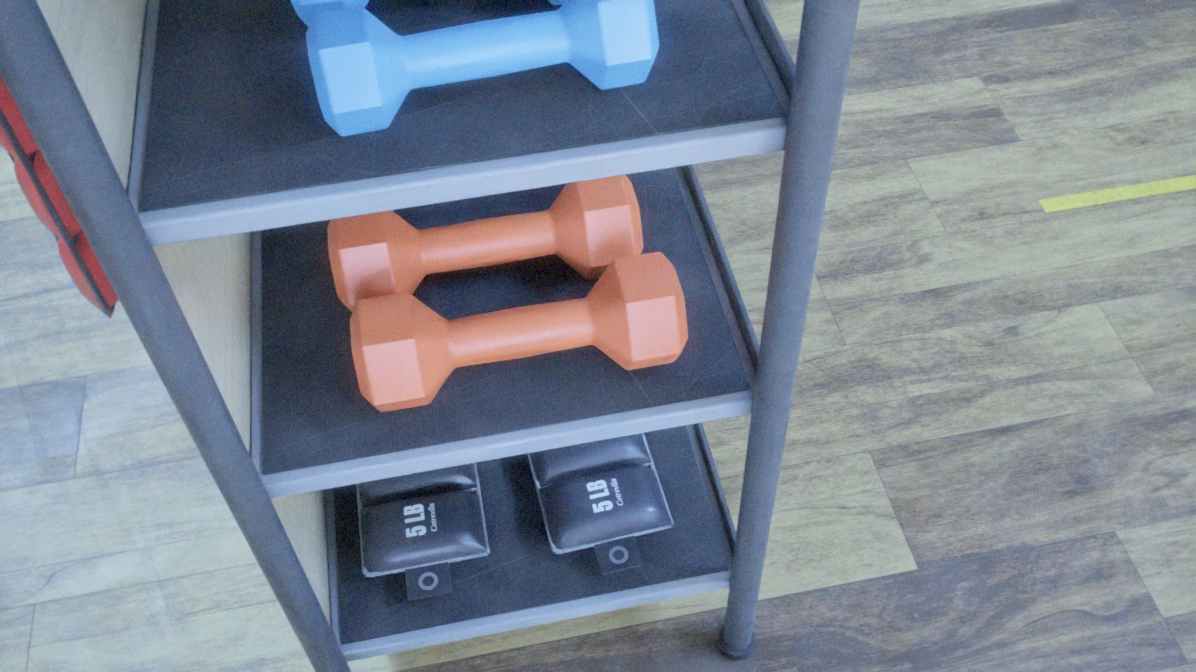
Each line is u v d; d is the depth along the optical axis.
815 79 0.597
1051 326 1.405
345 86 0.612
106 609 1.190
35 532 1.251
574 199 0.881
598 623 1.167
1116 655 1.132
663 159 0.648
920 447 1.295
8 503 1.276
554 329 0.828
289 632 1.168
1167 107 1.665
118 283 0.608
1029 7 1.831
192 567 1.219
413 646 1.039
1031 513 1.237
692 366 0.867
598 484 1.078
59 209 0.683
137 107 0.675
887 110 1.676
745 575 1.012
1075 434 1.302
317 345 0.889
